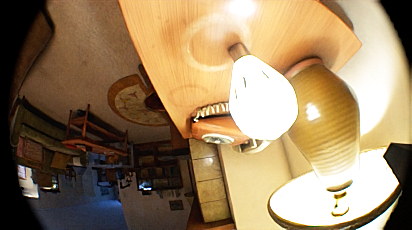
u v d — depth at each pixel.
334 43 0.108
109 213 2.671
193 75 0.159
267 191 0.420
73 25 0.232
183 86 0.176
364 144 0.134
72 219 1.034
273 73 0.082
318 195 0.187
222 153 0.475
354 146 0.085
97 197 3.617
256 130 0.084
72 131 1.267
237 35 0.109
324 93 0.111
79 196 2.459
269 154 0.485
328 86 0.109
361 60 0.114
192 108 0.247
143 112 1.337
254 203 0.398
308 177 0.229
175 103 0.216
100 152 1.205
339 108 0.095
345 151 0.092
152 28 0.083
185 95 0.199
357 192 0.101
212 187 0.492
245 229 0.348
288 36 0.110
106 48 0.503
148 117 1.488
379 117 0.089
